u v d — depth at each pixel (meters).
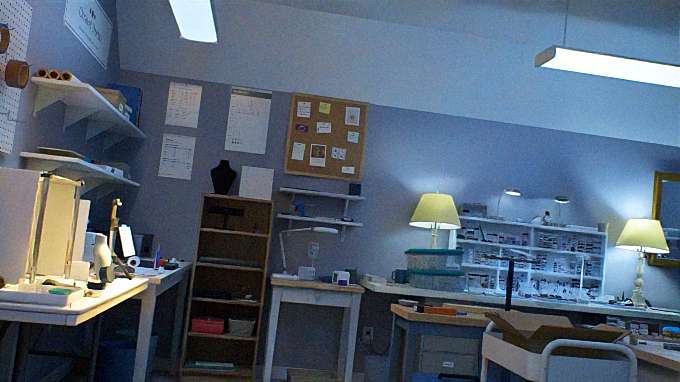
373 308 4.419
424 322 2.246
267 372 3.903
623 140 4.767
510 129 4.642
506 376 2.511
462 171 4.571
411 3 3.737
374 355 4.075
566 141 4.700
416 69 4.326
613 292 4.683
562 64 3.226
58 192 2.224
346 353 4.015
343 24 4.092
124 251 3.438
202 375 3.957
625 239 4.482
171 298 4.228
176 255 4.249
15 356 2.456
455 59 4.282
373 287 3.891
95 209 4.051
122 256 3.743
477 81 4.402
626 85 4.454
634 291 4.510
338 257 4.405
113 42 4.009
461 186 4.563
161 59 4.227
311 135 4.417
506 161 4.623
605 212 4.711
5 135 2.448
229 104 4.359
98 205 4.116
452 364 3.914
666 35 3.807
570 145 4.703
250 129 4.364
